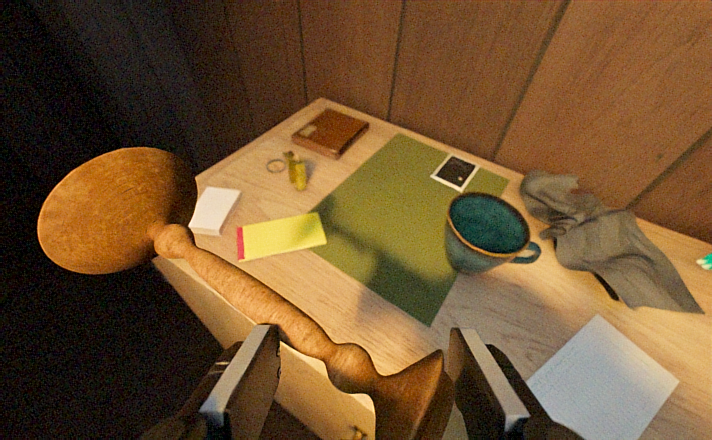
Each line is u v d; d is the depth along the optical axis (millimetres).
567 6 363
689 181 404
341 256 376
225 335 542
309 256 374
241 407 72
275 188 449
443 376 89
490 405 69
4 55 1159
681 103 363
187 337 1071
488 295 352
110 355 1022
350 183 465
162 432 58
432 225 418
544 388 287
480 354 85
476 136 521
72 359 1011
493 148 519
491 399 69
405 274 364
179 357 1027
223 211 399
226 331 496
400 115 577
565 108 426
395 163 503
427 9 442
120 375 985
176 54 846
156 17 793
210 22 697
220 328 516
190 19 728
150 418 915
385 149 527
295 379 407
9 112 1228
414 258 380
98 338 1056
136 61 988
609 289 366
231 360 88
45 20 1158
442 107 522
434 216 429
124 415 917
